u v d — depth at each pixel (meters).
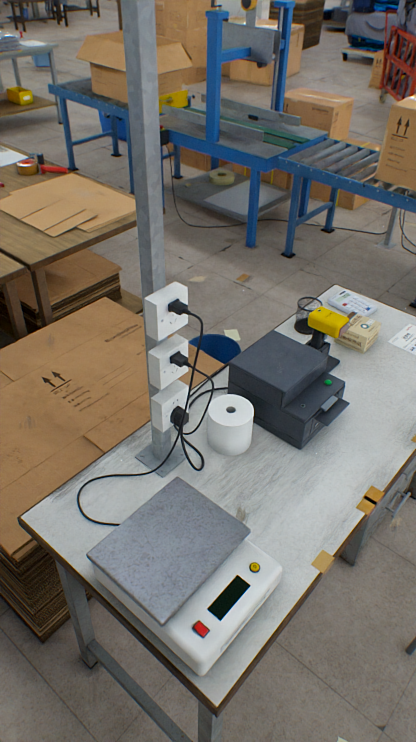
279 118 3.899
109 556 1.075
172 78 4.214
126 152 5.371
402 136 3.007
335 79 7.832
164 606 1.001
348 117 4.427
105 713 1.635
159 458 1.390
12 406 1.875
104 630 1.817
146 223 0.987
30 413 1.851
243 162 3.582
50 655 1.756
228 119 4.044
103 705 1.650
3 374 2.014
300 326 1.864
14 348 2.121
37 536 1.227
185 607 1.031
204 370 2.042
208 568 1.060
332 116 4.206
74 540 1.220
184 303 1.070
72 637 1.799
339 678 1.720
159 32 7.881
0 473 1.654
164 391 1.241
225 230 4.110
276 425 1.447
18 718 1.622
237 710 1.646
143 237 1.011
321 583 1.958
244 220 3.848
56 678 1.705
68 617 1.824
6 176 2.844
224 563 1.101
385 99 6.853
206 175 4.478
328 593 1.930
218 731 1.237
